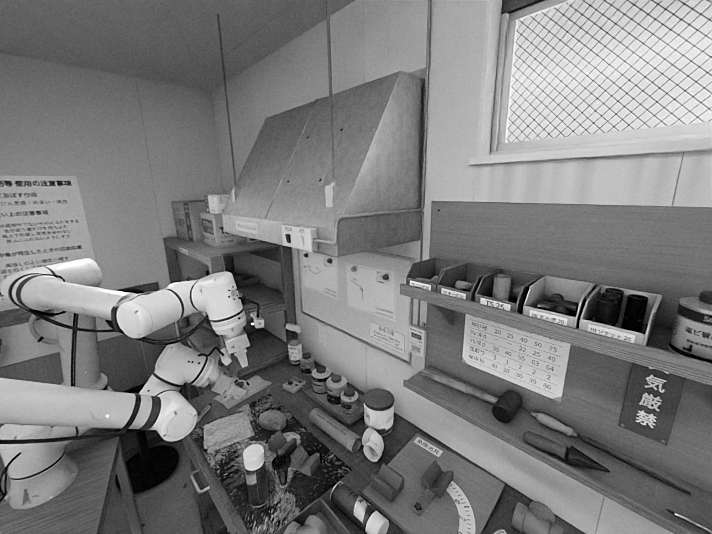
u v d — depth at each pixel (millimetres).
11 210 1619
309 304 1732
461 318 1045
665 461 719
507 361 954
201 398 1505
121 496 1913
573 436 819
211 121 2209
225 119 2100
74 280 1111
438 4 926
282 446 1195
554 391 870
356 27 1162
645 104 706
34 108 1615
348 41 1203
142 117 1935
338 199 890
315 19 1271
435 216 1047
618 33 716
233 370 1652
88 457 1332
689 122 662
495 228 909
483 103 881
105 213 1890
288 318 1839
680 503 651
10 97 1552
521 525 876
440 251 1057
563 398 857
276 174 1205
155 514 1804
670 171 641
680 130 670
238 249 1650
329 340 1671
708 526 605
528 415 913
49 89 1641
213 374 1058
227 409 1427
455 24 901
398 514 941
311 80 1399
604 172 719
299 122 1236
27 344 1747
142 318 780
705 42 626
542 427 867
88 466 1288
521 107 888
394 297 1257
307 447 1205
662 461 723
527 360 909
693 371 525
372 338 1399
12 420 639
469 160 922
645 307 642
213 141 2240
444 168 1009
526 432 812
